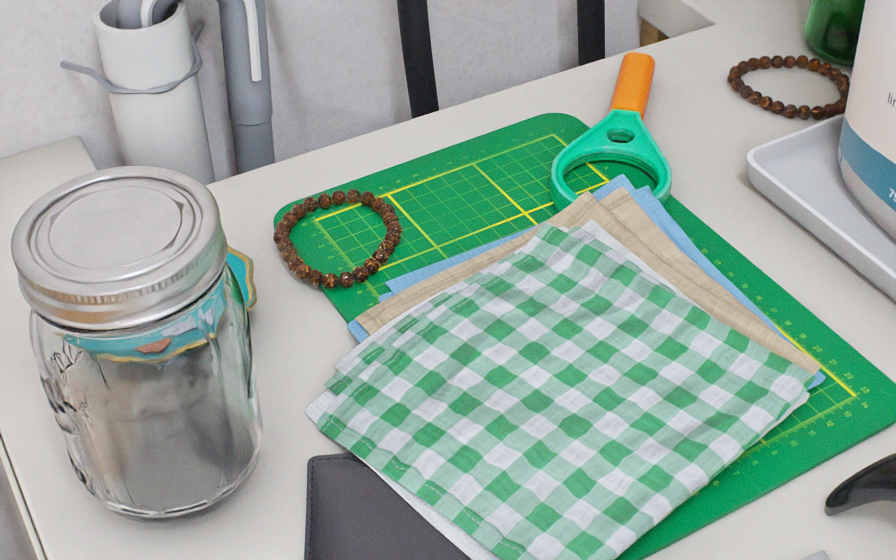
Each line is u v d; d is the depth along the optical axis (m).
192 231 0.434
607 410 0.514
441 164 0.675
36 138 0.708
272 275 0.616
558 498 0.483
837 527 0.489
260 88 0.707
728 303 0.572
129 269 0.419
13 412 0.551
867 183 0.616
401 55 0.796
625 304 0.560
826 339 0.565
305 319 0.592
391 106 0.815
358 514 0.496
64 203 0.448
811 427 0.525
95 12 0.658
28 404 0.554
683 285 0.577
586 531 0.471
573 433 0.505
